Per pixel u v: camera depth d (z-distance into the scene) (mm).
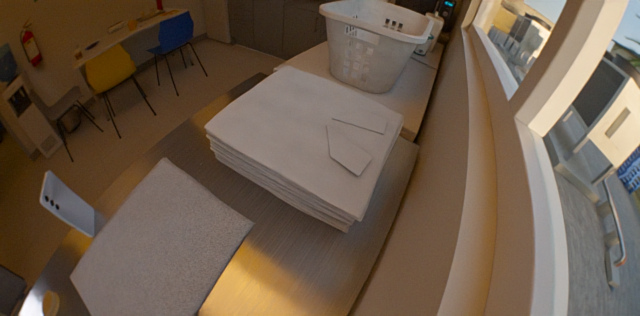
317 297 305
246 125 381
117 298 201
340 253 361
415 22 845
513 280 104
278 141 368
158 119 1599
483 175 209
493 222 169
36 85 725
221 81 2069
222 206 372
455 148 289
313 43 2069
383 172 496
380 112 472
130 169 384
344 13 730
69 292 154
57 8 610
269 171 348
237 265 317
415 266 207
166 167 401
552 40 148
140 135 1448
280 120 398
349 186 334
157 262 273
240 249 337
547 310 69
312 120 412
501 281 116
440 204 242
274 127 387
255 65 2351
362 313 263
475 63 481
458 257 145
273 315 274
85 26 1061
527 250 107
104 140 1327
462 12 1094
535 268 91
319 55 870
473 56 527
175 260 286
